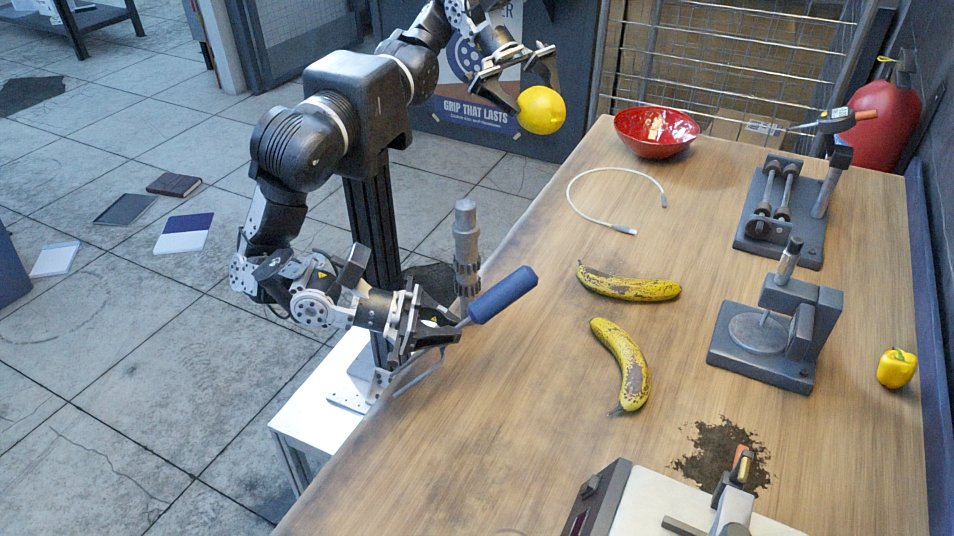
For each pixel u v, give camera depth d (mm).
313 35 4025
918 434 783
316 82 895
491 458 767
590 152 1378
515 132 3096
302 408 1351
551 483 739
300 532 694
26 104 3795
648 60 2414
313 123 817
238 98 3794
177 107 3706
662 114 1402
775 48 2347
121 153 3259
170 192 2895
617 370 877
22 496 1694
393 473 752
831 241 1109
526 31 2750
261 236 878
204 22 3863
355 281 736
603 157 1359
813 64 2316
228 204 2852
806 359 848
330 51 4213
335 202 2852
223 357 2099
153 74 4132
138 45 4596
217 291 2370
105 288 2392
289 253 816
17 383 2017
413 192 2911
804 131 2184
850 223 1152
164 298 2341
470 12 924
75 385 2008
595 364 886
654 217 1175
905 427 792
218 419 1896
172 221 2748
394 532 693
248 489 1708
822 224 1113
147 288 2389
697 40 2466
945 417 744
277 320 2239
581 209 1199
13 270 2288
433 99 3222
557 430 798
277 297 817
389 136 962
